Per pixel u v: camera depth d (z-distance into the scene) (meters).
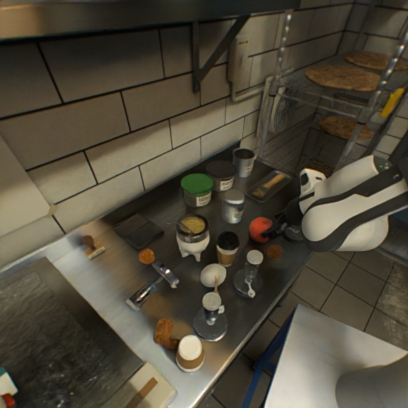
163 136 0.768
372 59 1.134
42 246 0.653
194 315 0.604
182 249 0.671
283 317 1.584
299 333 0.667
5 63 0.423
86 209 0.696
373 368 0.535
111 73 0.557
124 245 0.740
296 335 0.663
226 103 0.914
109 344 0.488
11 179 0.511
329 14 1.136
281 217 0.632
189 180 0.850
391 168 0.326
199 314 0.588
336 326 0.686
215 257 0.727
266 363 1.196
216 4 0.405
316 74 0.940
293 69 1.120
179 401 0.484
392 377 0.422
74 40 0.478
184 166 0.923
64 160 0.579
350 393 0.531
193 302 0.627
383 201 0.331
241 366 1.377
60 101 0.511
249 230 0.748
